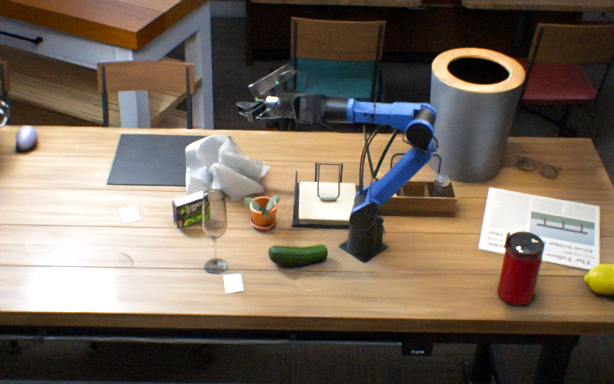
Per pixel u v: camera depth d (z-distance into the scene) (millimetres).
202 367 3195
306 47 3621
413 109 2043
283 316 2100
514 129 4559
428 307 2138
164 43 3568
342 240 2330
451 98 2408
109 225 2349
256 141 2696
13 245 2272
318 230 2362
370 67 4059
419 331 2131
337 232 2356
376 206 2165
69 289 2148
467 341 2221
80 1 3461
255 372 3184
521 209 2455
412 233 2363
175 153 2621
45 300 2115
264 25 4904
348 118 2061
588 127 4598
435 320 2111
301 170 2581
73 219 2365
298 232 2351
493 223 2401
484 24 4912
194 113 4067
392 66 5060
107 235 2316
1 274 2183
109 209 2404
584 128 4589
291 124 4528
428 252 2302
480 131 2440
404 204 2399
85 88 3821
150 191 2475
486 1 3987
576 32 3571
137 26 3303
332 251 2293
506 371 2902
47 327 2181
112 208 2408
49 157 2592
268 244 2308
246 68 4986
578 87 3964
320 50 3621
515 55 4510
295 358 3244
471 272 2245
